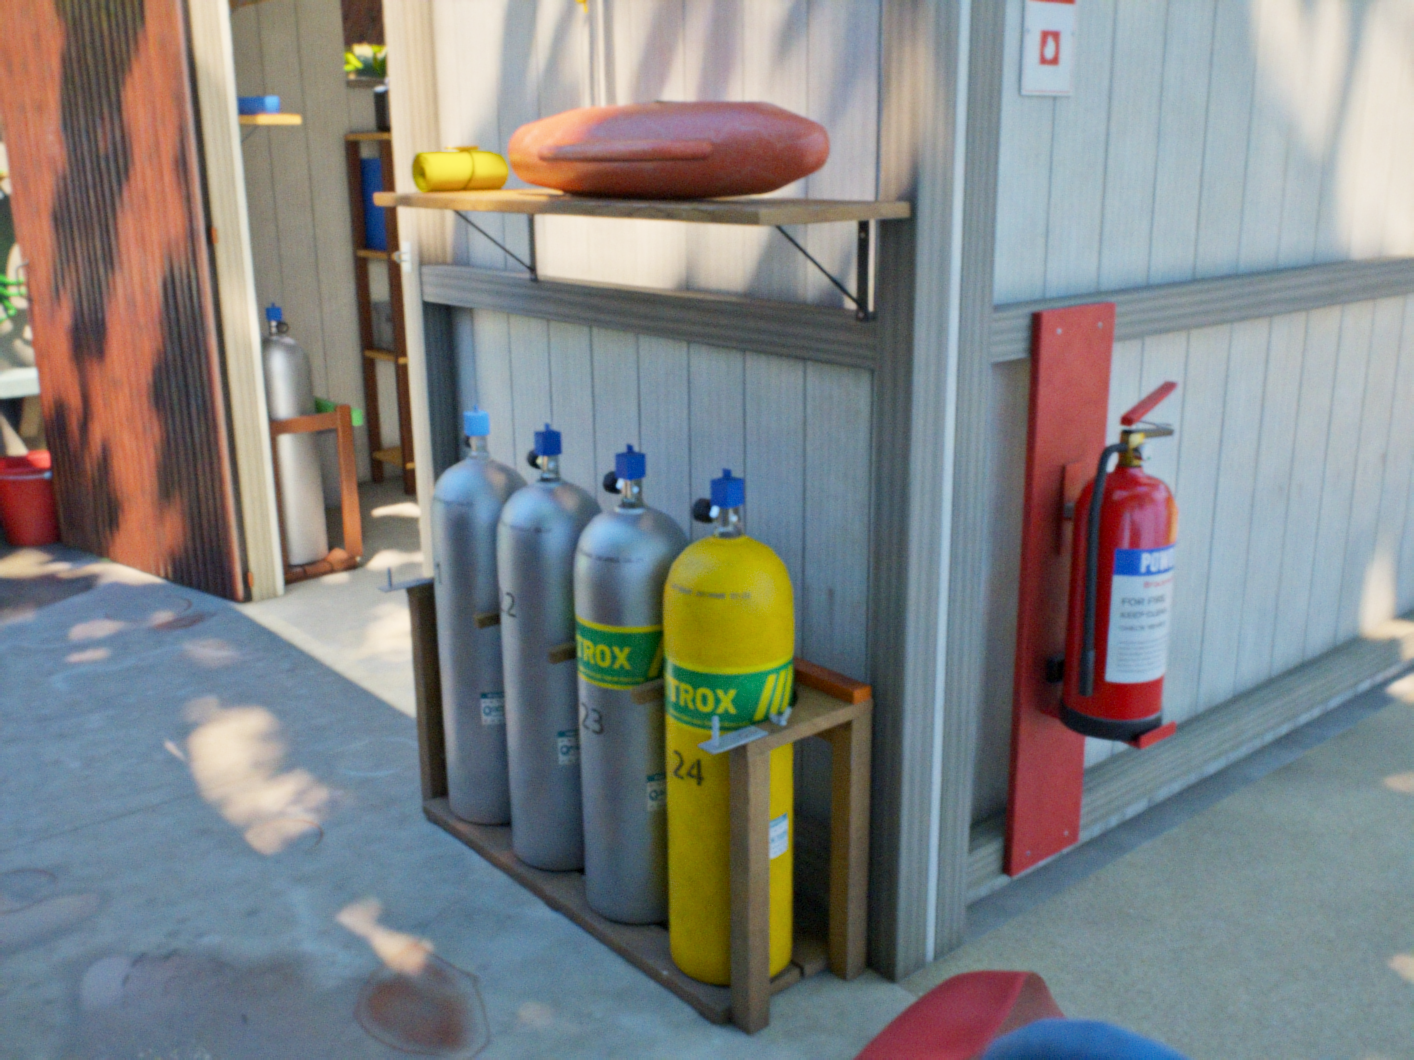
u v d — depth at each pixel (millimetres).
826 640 2139
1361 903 2264
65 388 4140
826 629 2135
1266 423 2578
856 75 1881
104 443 4069
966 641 2002
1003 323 1915
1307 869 2371
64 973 2112
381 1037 1953
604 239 2389
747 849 1868
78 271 3954
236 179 3563
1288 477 2677
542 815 2308
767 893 1908
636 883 2149
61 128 3830
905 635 1911
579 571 2061
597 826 2151
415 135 2708
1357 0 2483
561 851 2321
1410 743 2857
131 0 3493
